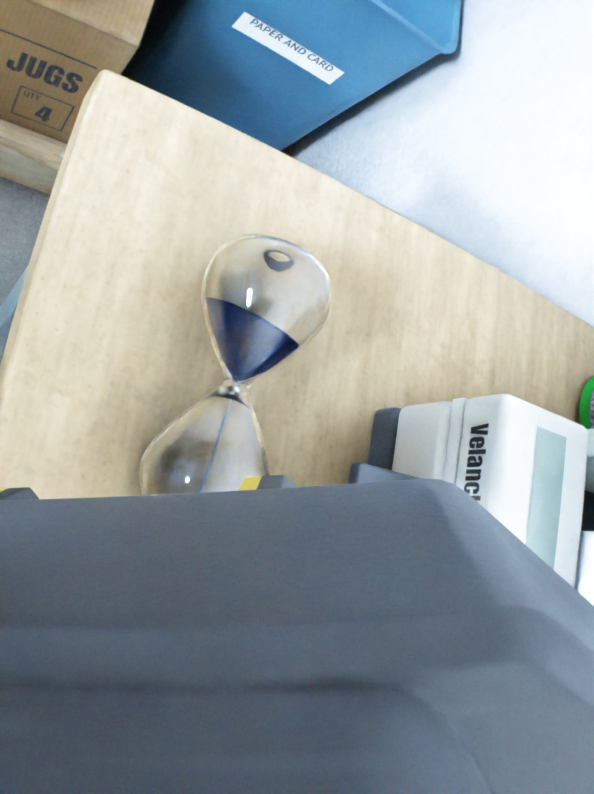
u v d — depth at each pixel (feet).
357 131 3.542
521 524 0.806
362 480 0.808
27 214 3.554
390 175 3.141
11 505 0.173
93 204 0.850
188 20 2.916
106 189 0.862
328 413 1.019
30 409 0.781
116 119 0.879
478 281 1.248
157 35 3.375
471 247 2.512
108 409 0.834
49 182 3.483
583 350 1.427
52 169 3.335
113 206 0.865
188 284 0.914
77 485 0.802
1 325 1.744
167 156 0.917
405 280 1.140
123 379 0.849
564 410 1.360
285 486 0.350
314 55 2.981
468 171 2.637
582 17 2.238
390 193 3.101
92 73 2.627
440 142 2.855
